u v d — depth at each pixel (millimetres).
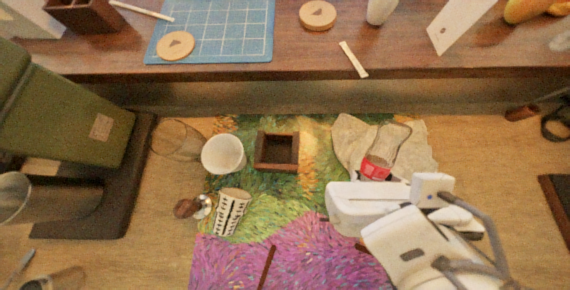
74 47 402
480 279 139
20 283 390
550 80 407
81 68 381
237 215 365
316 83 421
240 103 514
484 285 136
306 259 389
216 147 408
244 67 370
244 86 434
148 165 471
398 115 497
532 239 390
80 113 349
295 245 399
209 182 450
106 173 432
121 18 424
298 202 428
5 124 259
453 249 149
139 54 390
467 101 498
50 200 324
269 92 459
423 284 151
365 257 387
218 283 379
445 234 160
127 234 417
